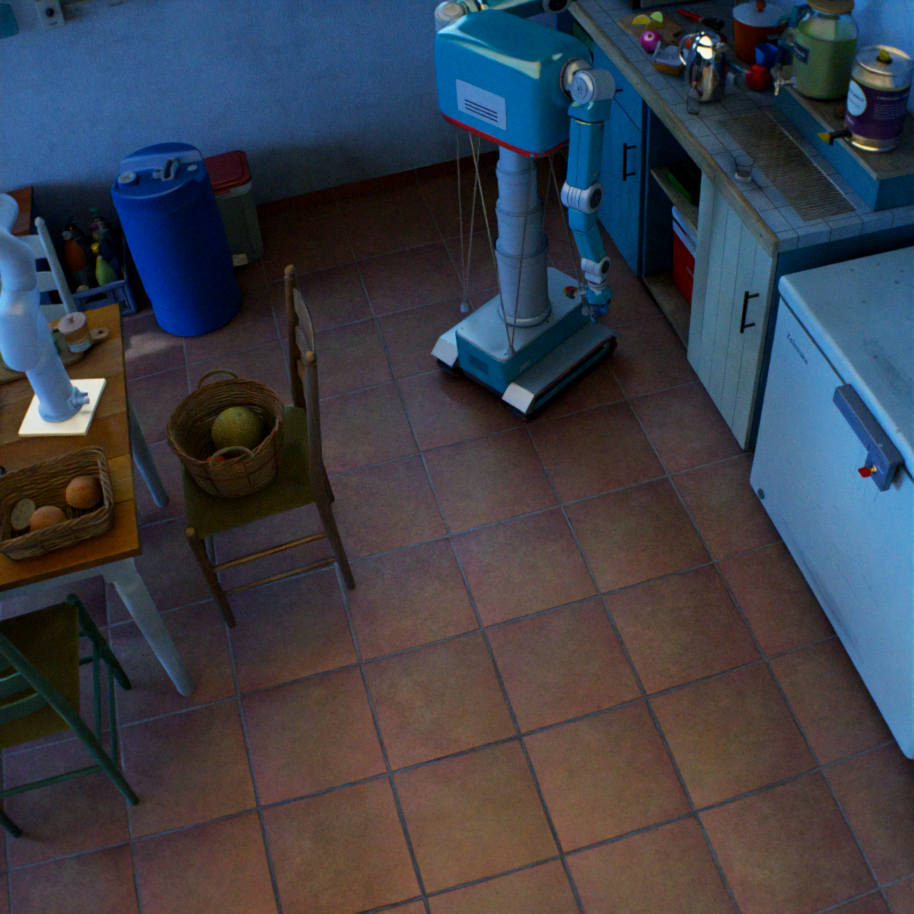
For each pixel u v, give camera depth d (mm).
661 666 2998
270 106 4147
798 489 2990
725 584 3164
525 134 2909
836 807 2678
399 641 3110
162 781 2852
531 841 2687
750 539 3263
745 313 3011
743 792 2730
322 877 2653
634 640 3060
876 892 2516
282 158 4335
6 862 2703
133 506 2505
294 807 2786
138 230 3662
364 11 3968
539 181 4562
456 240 4324
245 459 2774
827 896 2523
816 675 2939
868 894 2516
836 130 2879
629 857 2639
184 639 3156
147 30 3762
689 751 2820
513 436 3604
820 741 2806
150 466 3351
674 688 2950
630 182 3765
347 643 3116
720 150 3070
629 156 3698
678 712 2900
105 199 4218
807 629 3039
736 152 3060
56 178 4079
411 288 4144
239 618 3195
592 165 2912
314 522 3419
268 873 2666
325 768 2857
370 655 3085
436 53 2970
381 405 3740
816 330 2623
